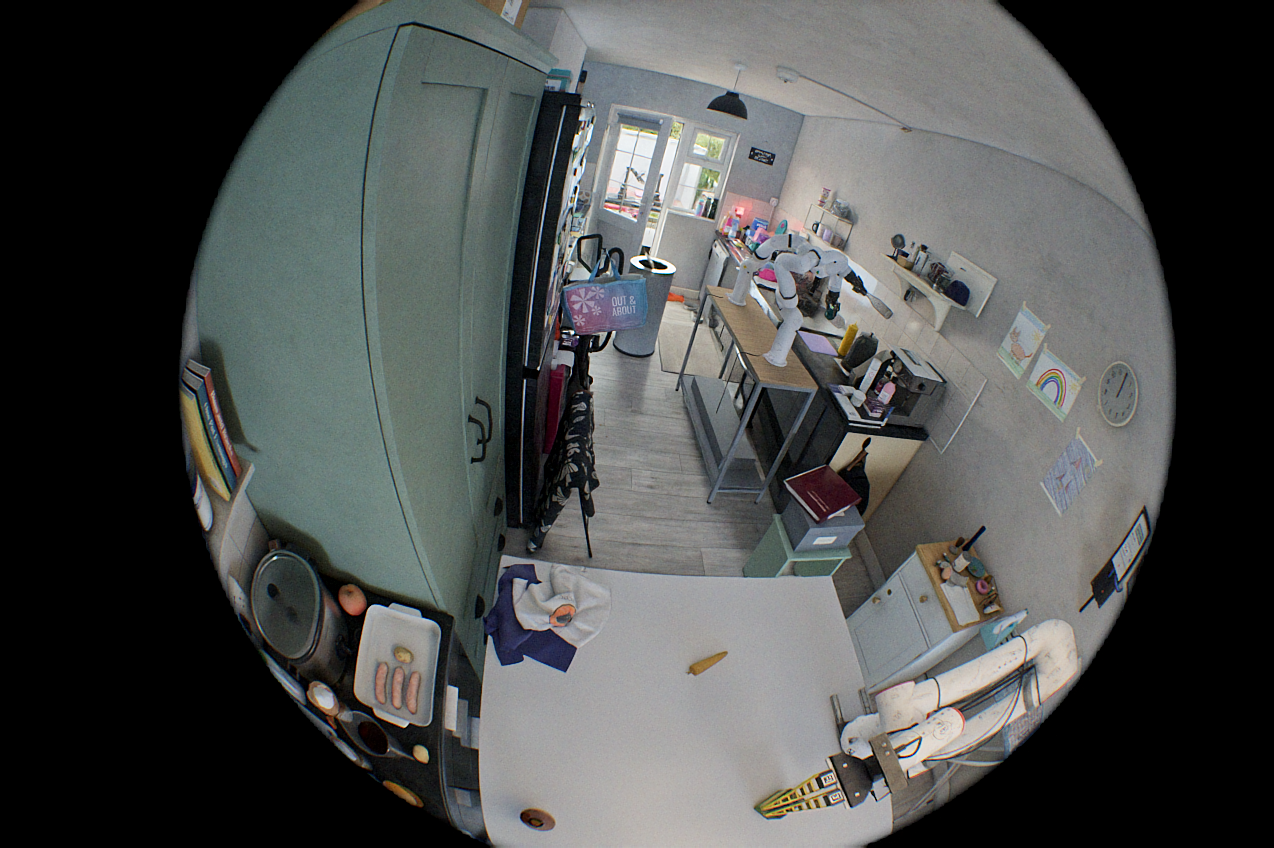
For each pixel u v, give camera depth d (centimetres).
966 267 194.7
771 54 189.5
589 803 56.3
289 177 30.9
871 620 176.7
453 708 67.7
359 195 35.7
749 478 269.8
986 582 142.9
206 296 33.3
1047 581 114.3
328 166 32.4
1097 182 85.9
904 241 234.8
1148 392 75.8
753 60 218.9
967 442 186.4
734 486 260.7
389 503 62.3
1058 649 42.9
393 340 50.9
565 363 240.8
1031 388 149.0
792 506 192.7
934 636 134.4
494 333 125.3
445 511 89.0
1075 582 97.2
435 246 61.8
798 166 426.7
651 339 384.6
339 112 28.9
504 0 60.7
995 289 175.4
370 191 36.0
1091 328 113.6
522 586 100.2
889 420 211.4
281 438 52.2
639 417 318.8
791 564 237.1
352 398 50.1
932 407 210.6
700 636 103.6
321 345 44.8
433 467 78.4
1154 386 71.3
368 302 43.2
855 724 78.3
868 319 288.0
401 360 54.9
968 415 188.6
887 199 272.2
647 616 105.6
